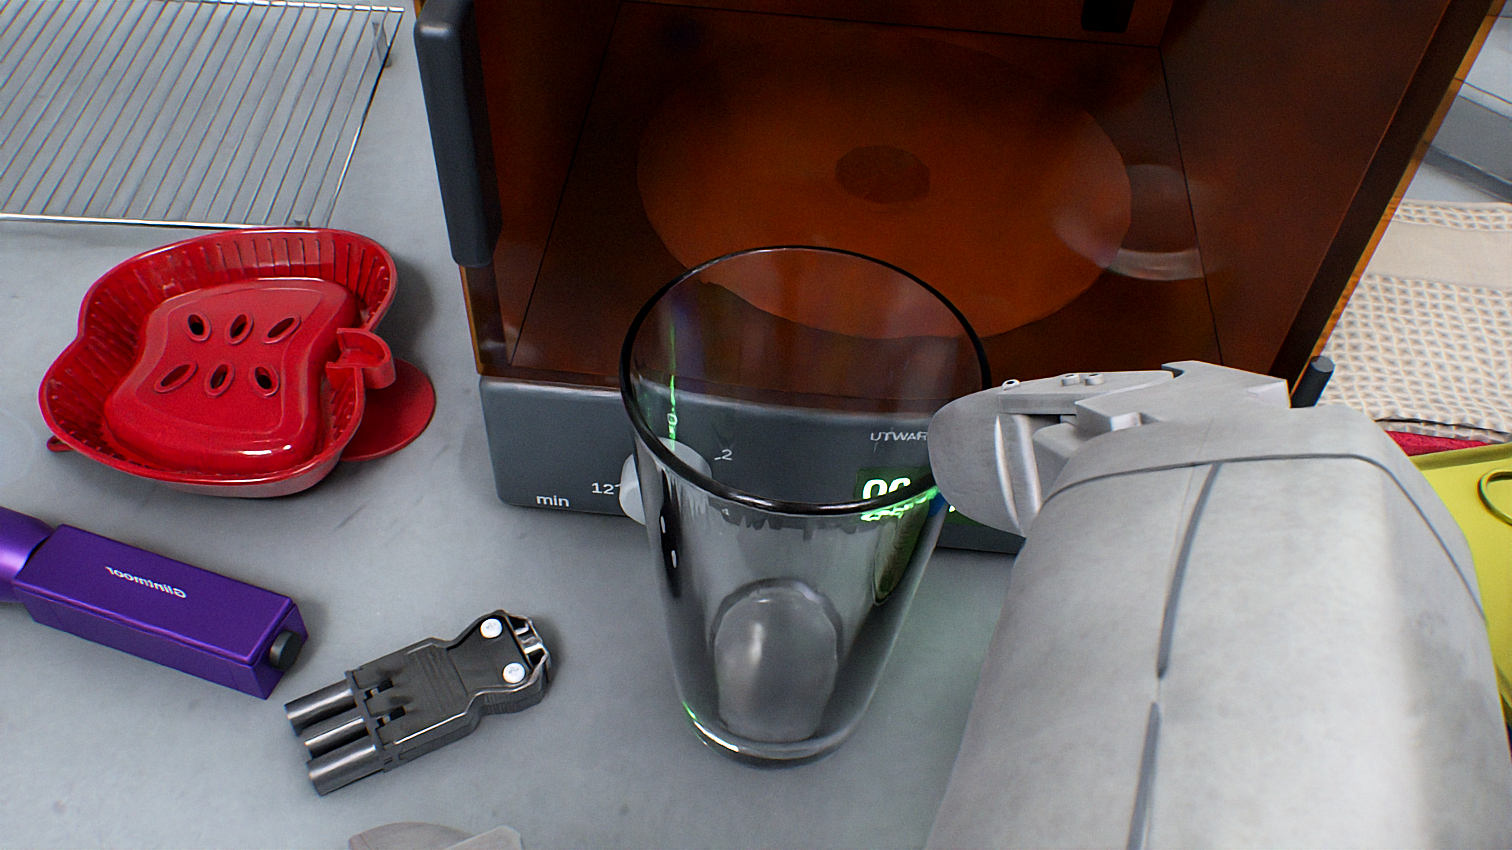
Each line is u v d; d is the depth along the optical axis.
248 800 0.428
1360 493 0.104
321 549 0.495
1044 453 0.173
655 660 0.470
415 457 0.526
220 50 0.706
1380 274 0.589
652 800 0.434
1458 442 0.532
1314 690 0.086
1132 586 0.100
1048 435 0.175
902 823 0.433
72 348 0.512
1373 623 0.089
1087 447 0.134
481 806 0.430
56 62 0.643
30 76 0.683
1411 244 0.604
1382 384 0.541
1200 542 0.102
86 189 0.626
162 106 0.623
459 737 0.444
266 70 0.696
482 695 0.441
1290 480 0.108
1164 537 0.105
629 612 0.482
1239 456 0.116
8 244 0.598
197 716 0.447
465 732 0.444
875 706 0.461
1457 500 0.423
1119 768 0.087
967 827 0.090
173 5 0.733
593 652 0.471
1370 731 0.083
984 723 0.098
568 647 0.471
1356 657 0.087
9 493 0.505
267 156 0.648
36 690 0.451
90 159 0.595
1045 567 0.109
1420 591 0.096
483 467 0.524
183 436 0.496
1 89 0.627
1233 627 0.092
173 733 0.442
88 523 0.498
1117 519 0.111
